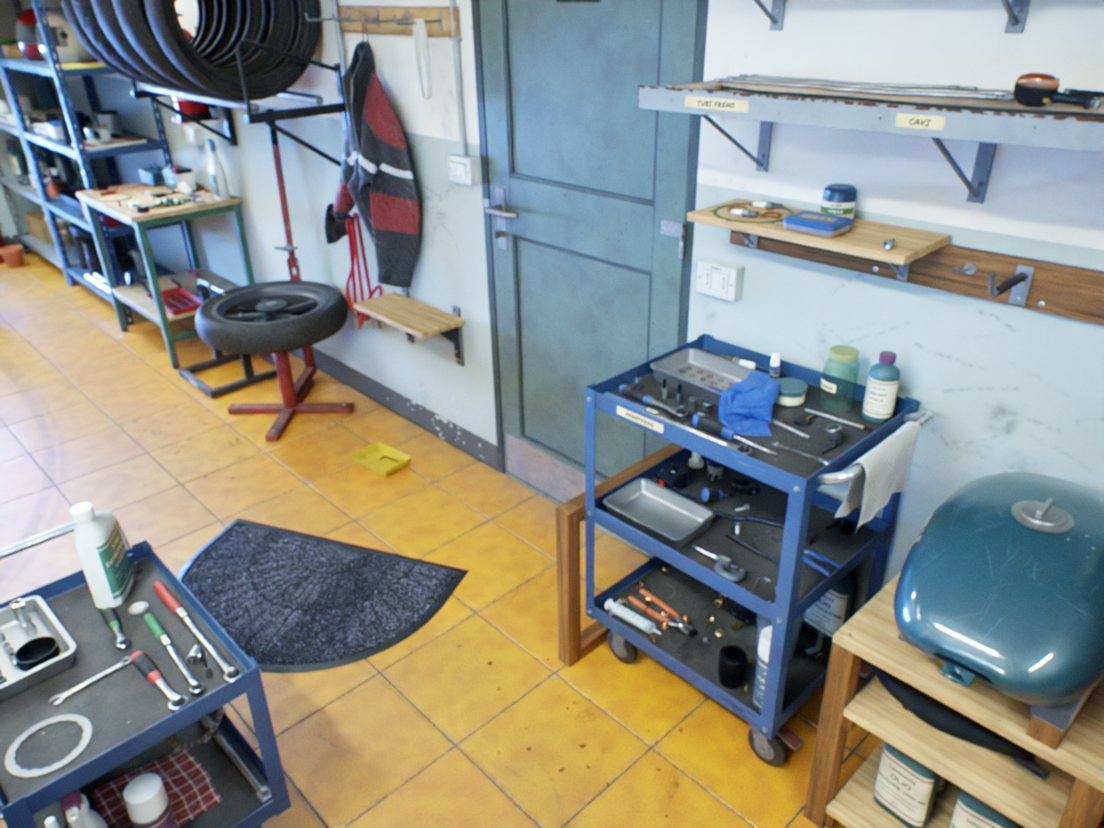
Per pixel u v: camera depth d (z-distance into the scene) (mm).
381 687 2204
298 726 2099
